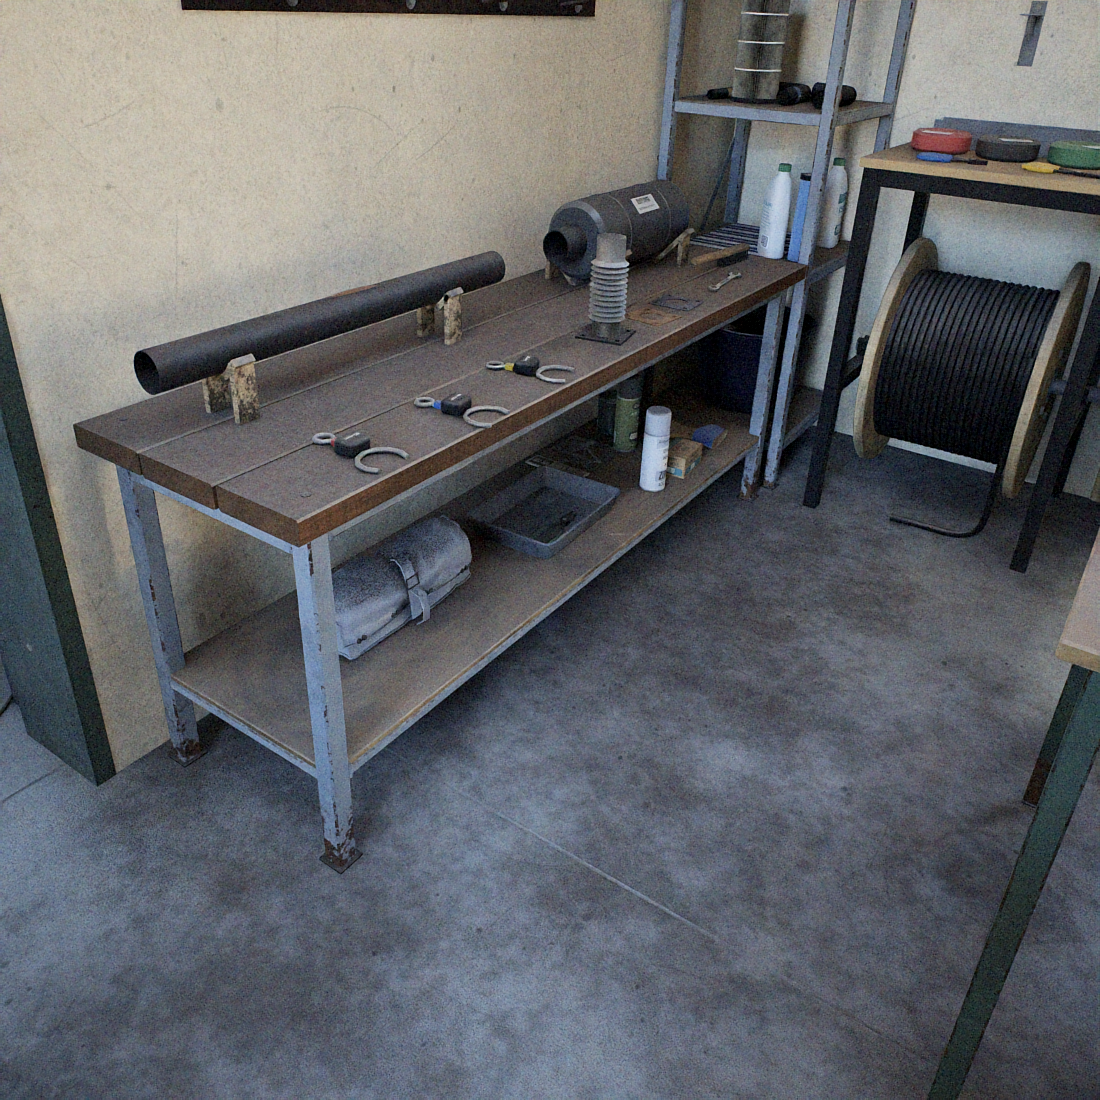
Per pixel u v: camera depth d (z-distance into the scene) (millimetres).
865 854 1657
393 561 1824
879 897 1577
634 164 2668
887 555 2572
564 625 2233
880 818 1732
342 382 1663
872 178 2361
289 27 1604
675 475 2474
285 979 1410
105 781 1747
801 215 2636
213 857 1604
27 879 1552
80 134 1367
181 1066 1292
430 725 1912
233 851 1616
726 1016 1382
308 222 1762
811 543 2616
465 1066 1305
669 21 2599
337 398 1597
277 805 1711
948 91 2733
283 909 1518
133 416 1500
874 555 2570
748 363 2939
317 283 1824
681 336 2021
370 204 1878
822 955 1477
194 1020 1350
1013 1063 1335
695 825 1702
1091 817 1752
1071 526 2755
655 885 1583
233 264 1651
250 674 1704
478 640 1817
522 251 2347
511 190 2239
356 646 1737
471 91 2024
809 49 2907
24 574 1561
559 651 2144
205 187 1561
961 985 1439
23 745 1823
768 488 2903
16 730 1859
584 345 1883
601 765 1828
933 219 2883
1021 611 2352
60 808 1687
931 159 2316
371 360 1765
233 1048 1316
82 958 1430
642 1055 1327
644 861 1627
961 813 1750
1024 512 2823
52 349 1427
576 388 1714
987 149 2370
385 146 1865
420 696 1666
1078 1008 1412
